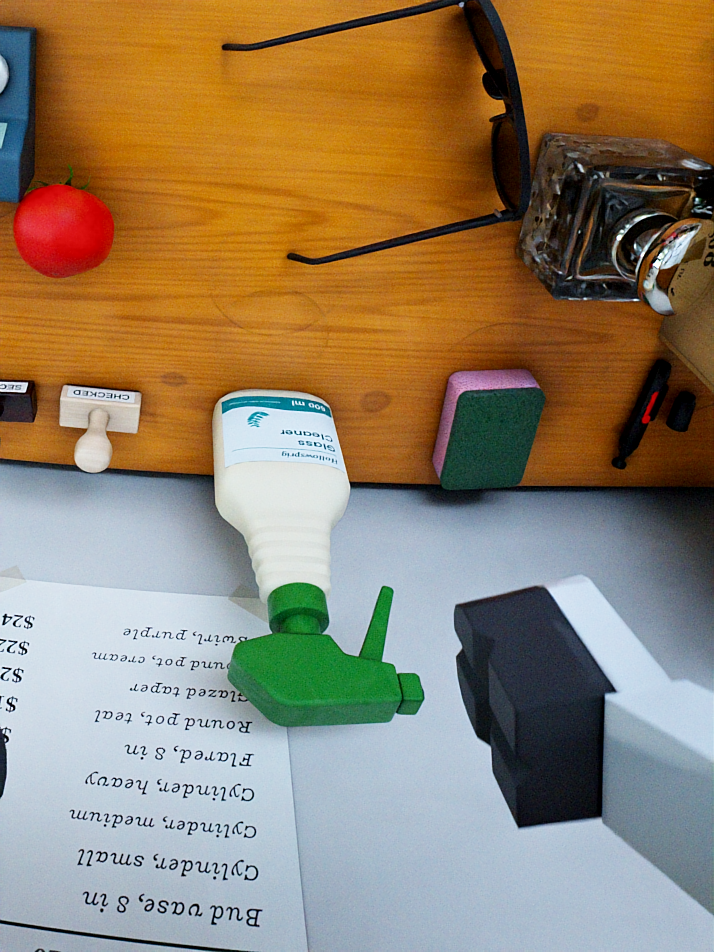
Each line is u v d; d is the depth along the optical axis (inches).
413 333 19.97
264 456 18.56
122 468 23.32
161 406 22.02
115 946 11.70
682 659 16.50
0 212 19.80
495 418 19.44
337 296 19.74
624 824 2.24
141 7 17.04
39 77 18.06
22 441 23.27
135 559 20.67
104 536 21.48
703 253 13.34
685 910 11.78
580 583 2.69
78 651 17.79
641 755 2.10
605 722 2.21
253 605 19.04
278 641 14.13
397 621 18.36
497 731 2.56
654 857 2.15
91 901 12.40
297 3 16.56
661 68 15.98
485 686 2.74
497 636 2.59
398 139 17.66
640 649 2.31
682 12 15.35
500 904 12.08
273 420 19.85
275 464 18.28
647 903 11.93
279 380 21.14
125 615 18.83
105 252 17.67
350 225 18.80
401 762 14.79
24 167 17.51
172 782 14.61
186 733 15.69
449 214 18.33
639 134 16.75
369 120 17.55
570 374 19.98
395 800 14.02
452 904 12.14
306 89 17.41
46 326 21.22
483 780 14.26
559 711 2.24
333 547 20.88
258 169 18.44
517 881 12.41
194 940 11.77
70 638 18.15
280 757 15.06
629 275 15.20
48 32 17.55
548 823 2.38
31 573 20.17
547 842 13.00
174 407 21.98
